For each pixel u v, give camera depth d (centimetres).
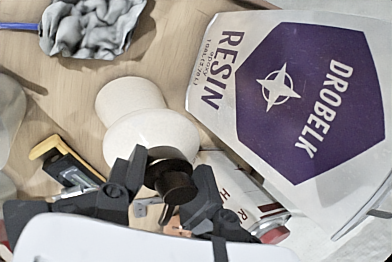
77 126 24.8
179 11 21.6
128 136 13.6
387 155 7.3
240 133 18.1
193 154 16.4
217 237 6.5
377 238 16.0
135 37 21.8
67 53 18.2
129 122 13.7
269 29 15.0
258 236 20.4
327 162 10.7
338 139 10.2
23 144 23.0
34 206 6.4
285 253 6.7
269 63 15.2
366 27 8.0
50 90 21.4
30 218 5.8
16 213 5.6
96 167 28.8
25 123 21.9
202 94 24.0
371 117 8.3
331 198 10.0
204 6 22.1
